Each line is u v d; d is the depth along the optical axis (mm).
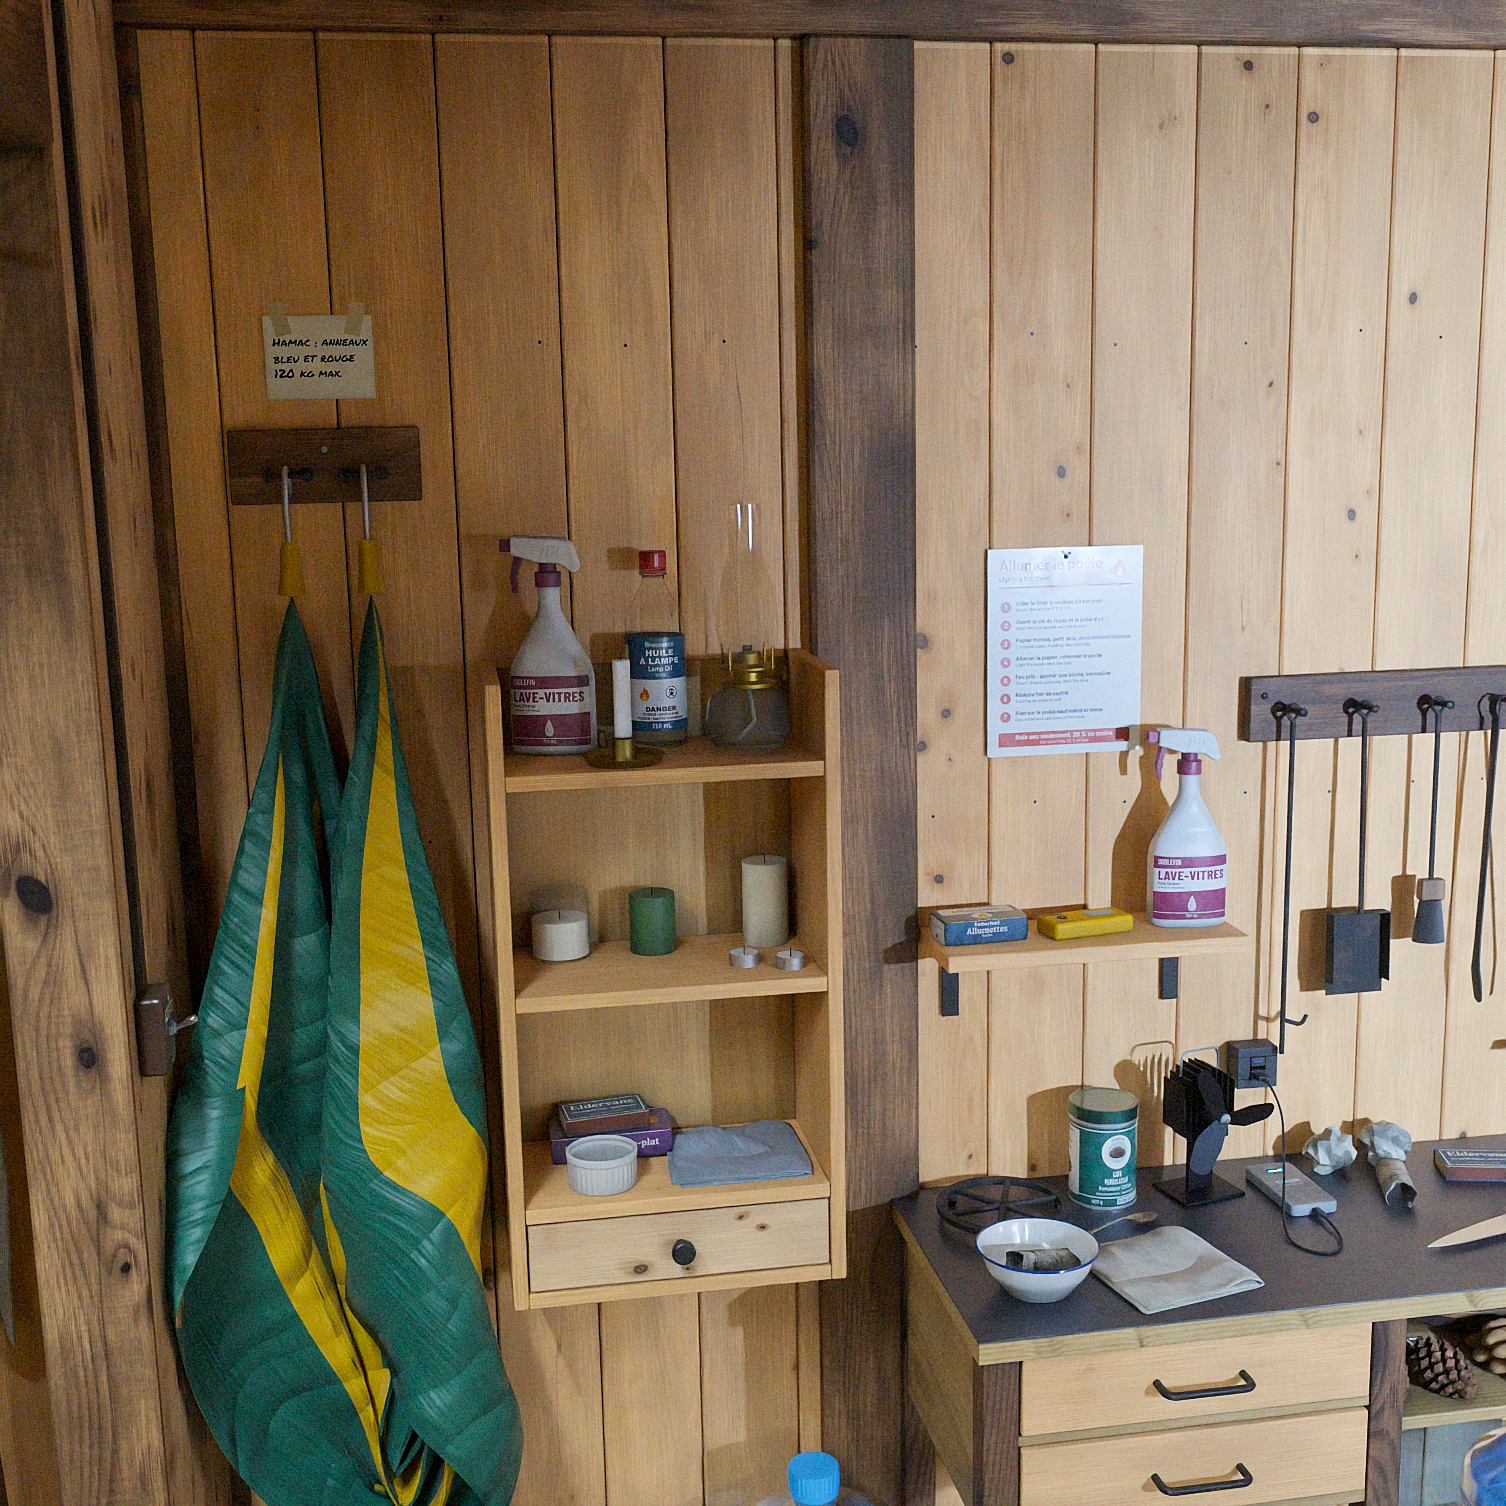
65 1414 1860
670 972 2239
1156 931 2411
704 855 2386
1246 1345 2175
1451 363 2454
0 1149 2202
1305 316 2406
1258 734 2471
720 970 2243
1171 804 2496
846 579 2329
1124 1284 2214
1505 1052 2657
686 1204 2230
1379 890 2575
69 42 1795
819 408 2284
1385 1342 2210
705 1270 2251
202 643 2233
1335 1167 2539
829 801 2169
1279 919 2555
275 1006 2166
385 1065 2144
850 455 2302
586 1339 2483
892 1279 2515
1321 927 2569
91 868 1768
